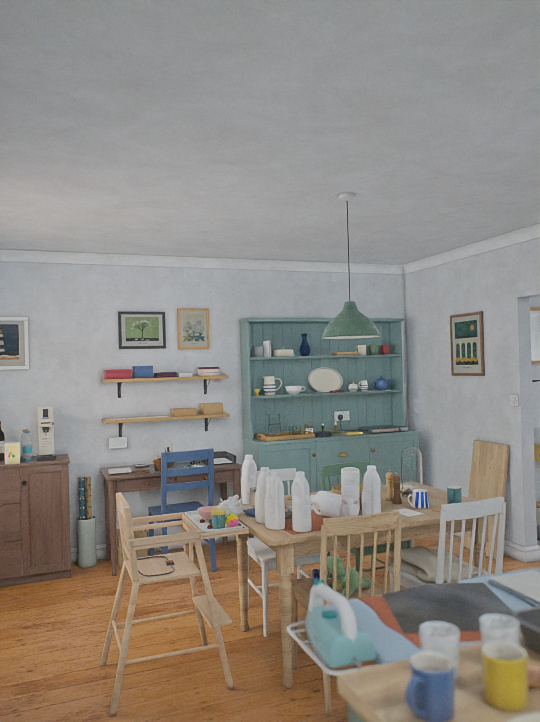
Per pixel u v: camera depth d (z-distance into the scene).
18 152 2.694
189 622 3.744
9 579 4.474
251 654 3.305
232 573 4.612
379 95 2.221
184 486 4.574
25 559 4.484
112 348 5.125
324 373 5.772
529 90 2.216
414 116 2.419
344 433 5.501
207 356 5.414
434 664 1.170
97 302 5.088
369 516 2.751
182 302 5.342
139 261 5.204
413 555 3.242
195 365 5.374
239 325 5.524
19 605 4.098
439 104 2.314
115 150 2.701
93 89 2.112
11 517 4.456
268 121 2.428
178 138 2.581
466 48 1.906
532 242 4.536
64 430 4.980
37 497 4.527
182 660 3.259
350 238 4.724
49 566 4.542
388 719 1.119
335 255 5.440
